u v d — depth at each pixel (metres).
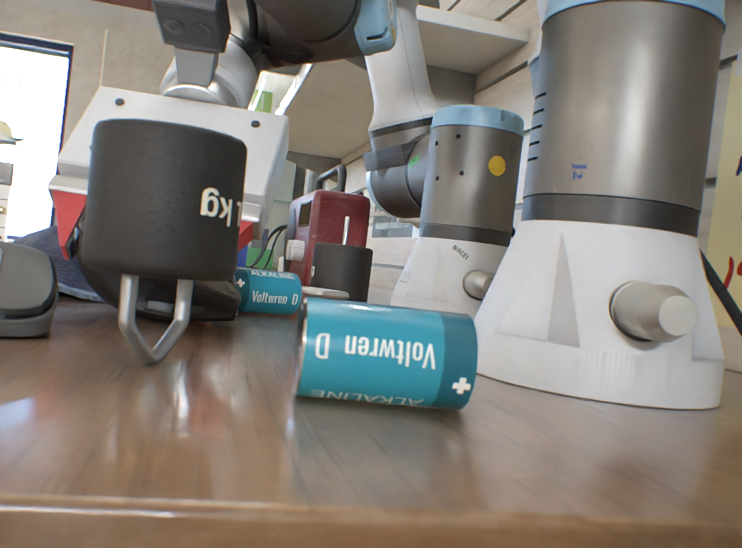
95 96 0.495
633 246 0.335
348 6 0.506
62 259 0.502
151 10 5.617
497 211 0.668
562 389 0.327
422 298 0.670
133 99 0.497
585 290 0.332
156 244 0.248
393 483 0.162
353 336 0.237
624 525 0.156
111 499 0.133
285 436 0.193
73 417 0.186
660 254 0.336
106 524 0.131
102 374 0.248
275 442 0.185
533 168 0.373
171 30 0.467
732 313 0.431
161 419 0.195
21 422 0.176
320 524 0.140
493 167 0.663
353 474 0.165
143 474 0.148
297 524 0.139
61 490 0.133
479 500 0.157
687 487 0.189
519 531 0.150
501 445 0.212
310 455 0.177
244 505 0.138
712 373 0.336
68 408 0.195
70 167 0.457
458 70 1.180
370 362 0.238
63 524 0.129
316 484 0.155
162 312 0.419
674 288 0.297
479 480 0.173
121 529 0.131
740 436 0.275
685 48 0.339
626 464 0.207
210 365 0.293
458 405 0.251
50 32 5.457
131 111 0.489
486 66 1.139
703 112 0.348
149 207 0.248
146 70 5.626
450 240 0.665
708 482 0.197
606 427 0.261
